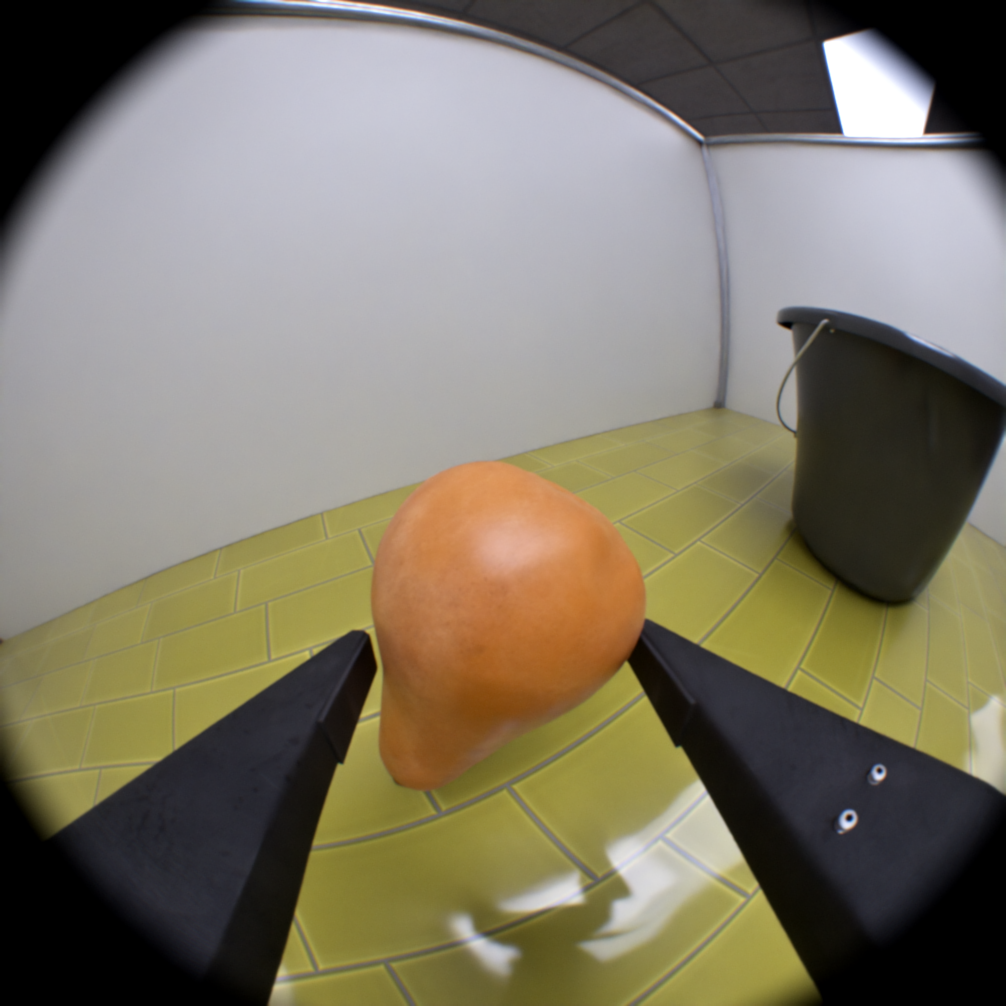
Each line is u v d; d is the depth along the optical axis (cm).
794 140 24.7
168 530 28.3
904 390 12.0
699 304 68.2
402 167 27.9
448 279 39.1
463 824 12.0
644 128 39.5
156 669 15.6
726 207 57.2
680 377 72.7
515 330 47.4
